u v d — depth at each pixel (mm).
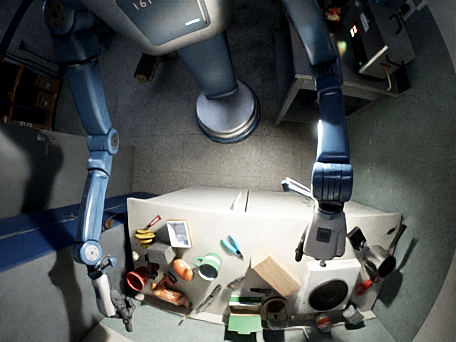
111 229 591
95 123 416
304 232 365
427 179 361
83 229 337
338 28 520
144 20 247
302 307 481
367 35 379
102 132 461
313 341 409
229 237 583
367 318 433
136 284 581
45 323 190
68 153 842
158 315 545
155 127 1610
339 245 295
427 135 358
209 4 255
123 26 245
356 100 866
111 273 546
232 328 457
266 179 1443
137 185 1647
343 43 521
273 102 1429
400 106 490
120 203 1022
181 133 1563
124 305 323
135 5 201
